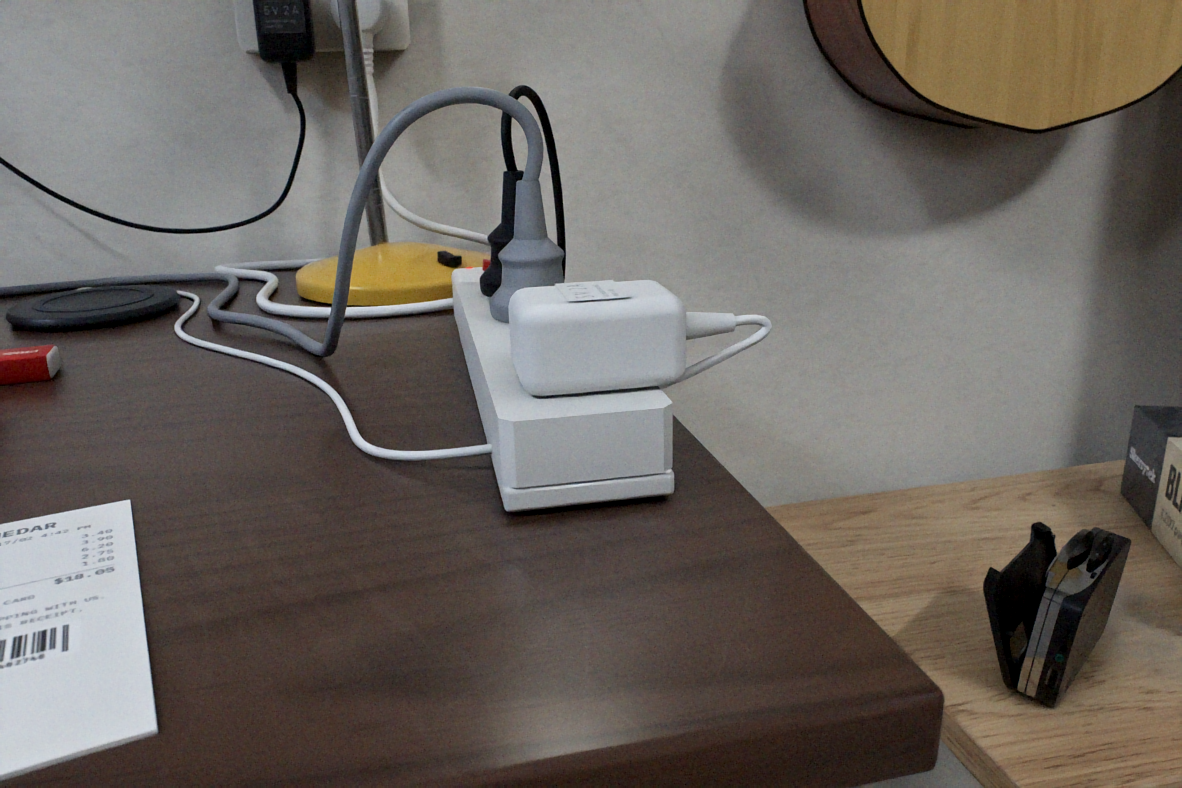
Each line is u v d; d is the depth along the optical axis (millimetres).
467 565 256
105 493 308
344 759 183
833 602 234
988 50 692
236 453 340
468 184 728
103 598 241
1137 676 589
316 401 395
